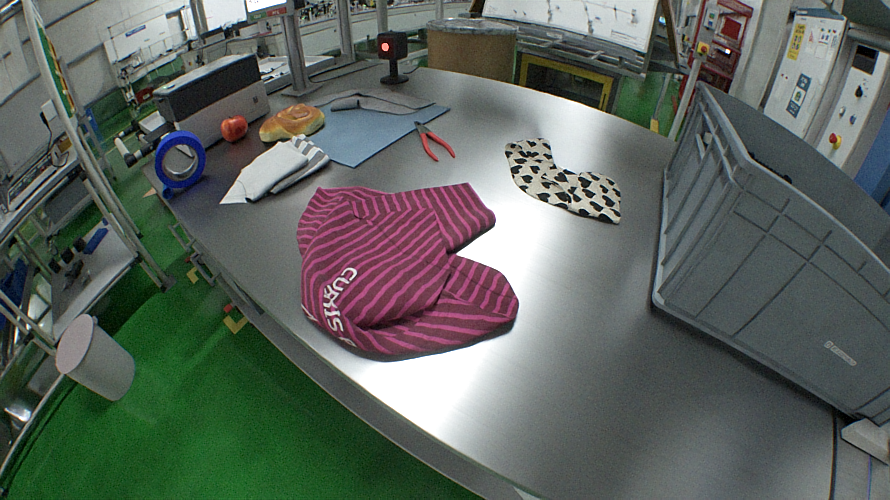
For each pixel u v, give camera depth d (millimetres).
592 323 333
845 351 162
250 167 532
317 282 317
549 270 384
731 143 212
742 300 252
